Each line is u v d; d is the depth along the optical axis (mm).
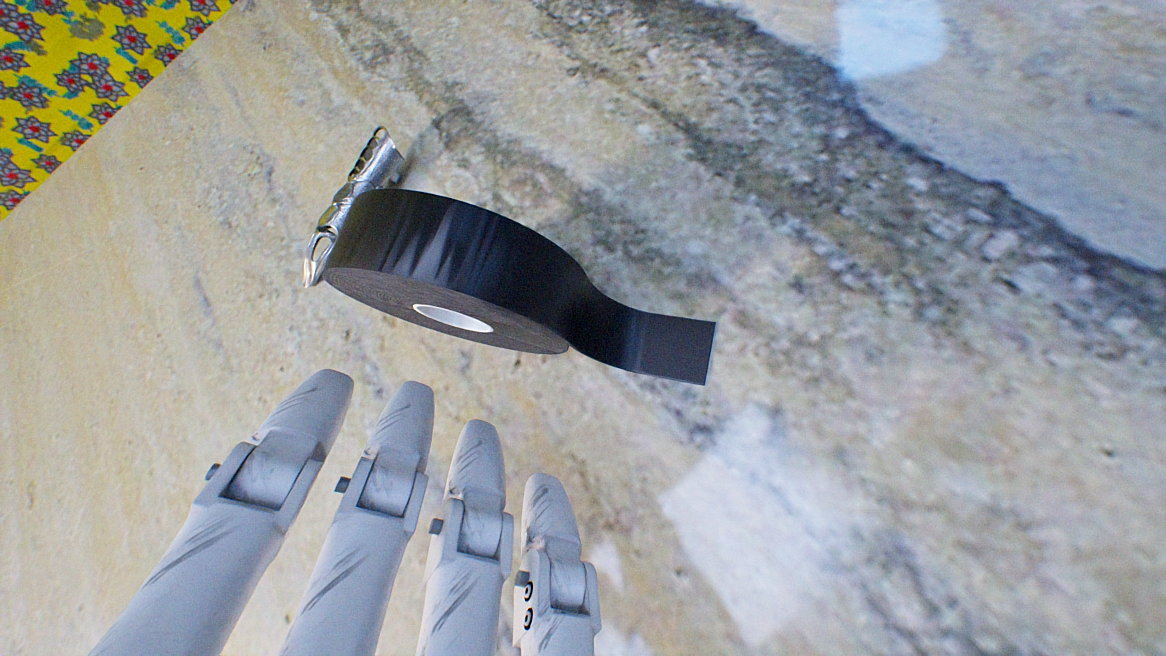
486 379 193
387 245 120
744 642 137
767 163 188
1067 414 133
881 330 155
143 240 306
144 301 283
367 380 212
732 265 178
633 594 150
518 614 91
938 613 127
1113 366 133
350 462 200
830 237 170
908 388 147
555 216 211
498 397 189
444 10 292
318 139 286
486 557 92
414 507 88
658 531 154
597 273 195
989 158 163
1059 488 128
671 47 225
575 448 172
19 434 276
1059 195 152
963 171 164
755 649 136
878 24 195
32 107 351
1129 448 126
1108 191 149
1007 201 156
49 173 380
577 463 170
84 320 295
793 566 140
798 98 194
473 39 273
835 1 205
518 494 173
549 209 214
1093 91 160
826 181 178
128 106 380
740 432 157
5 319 325
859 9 200
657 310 181
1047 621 120
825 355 157
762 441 154
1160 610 114
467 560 85
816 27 203
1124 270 140
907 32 189
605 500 163
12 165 364
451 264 119
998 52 175
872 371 151
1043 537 125
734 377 164
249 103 325
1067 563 122
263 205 280
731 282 176
